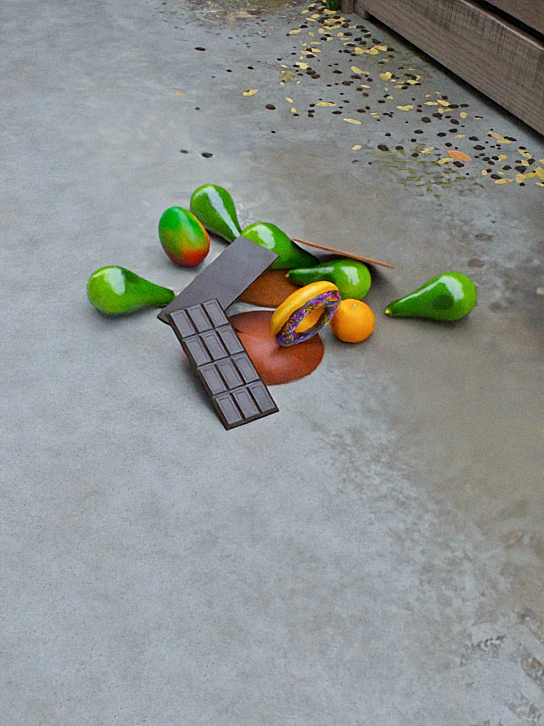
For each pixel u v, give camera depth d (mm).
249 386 1177
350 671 901
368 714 868
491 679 903
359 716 866
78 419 1146
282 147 1726
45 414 1149
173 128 1760
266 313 1326
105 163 1642
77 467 1085
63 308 1315
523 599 978
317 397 1202
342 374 1239
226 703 868
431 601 969
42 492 1053
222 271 1333
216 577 977
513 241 1520
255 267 1326
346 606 958
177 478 1080
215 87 1911
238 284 1314
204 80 1935
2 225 1470
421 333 1318
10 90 1846
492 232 1537
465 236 1523
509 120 1870
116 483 1069
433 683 896
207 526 1029
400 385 1229
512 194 1639
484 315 1359
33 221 1484
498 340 1315
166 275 1391
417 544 1026
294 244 1384
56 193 1554
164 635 920
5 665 885
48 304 1320
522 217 1580
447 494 1085
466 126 1838
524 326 1344
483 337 1319
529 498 1088
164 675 887
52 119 1760
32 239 1444
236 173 1641
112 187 1579
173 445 1121
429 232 1526
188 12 2229
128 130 1743
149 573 976
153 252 1436
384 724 861
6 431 1123
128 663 894
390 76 2001
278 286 1376
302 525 1037
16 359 1225
